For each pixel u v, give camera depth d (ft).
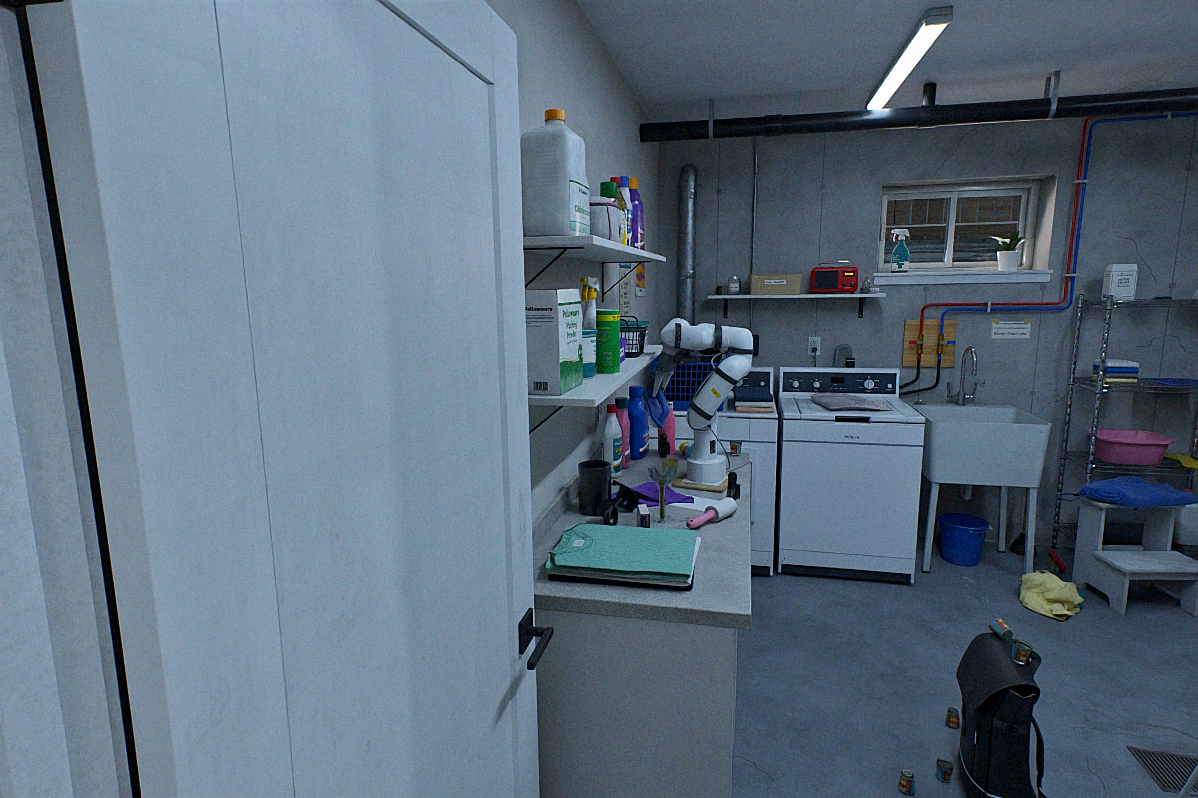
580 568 5.162
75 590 1.562
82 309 1.507
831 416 11.287
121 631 1.643
